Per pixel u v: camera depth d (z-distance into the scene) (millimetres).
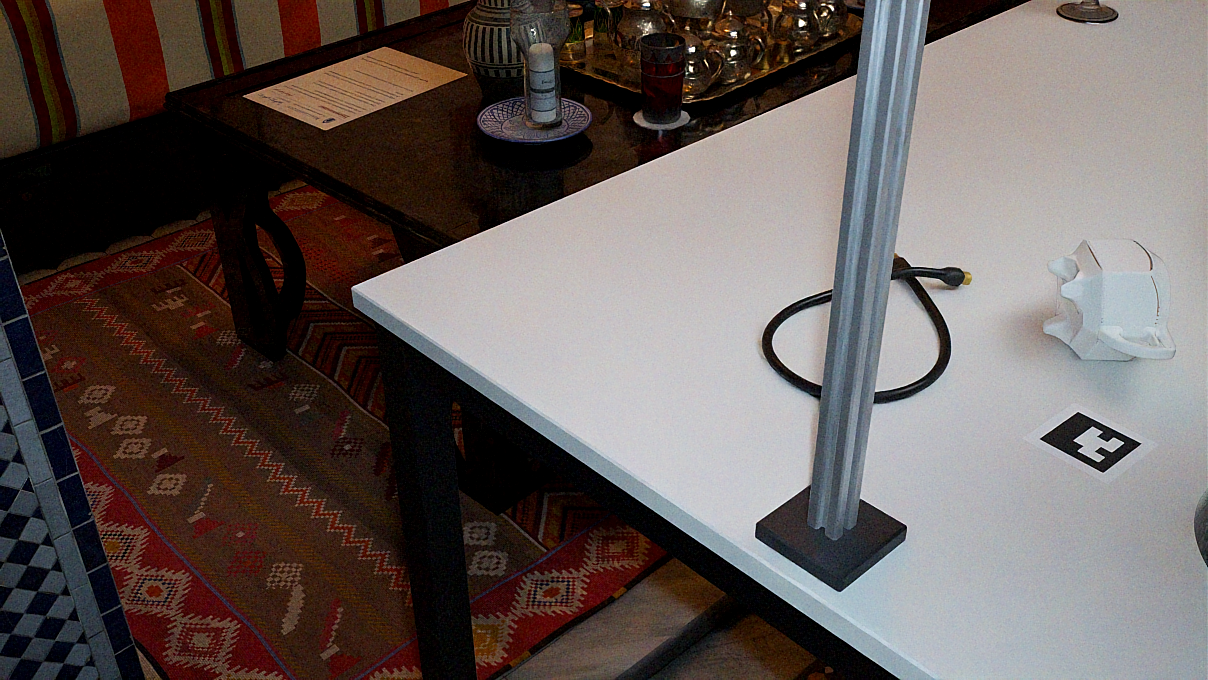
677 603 1634
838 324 588
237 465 1884
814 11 2058
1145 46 1313
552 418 768
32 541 977
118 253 2454
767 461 730
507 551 1716
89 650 1060
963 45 1324
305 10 2544
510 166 1708
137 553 1722
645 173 1066
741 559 672
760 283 905
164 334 2200
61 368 2112
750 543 670
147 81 2368
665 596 1645
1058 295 842
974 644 608
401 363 917
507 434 837
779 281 907
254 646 1574
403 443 971
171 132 2483
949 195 1023
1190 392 784
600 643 1576
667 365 816
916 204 1010
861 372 596
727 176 1059
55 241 2405
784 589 654
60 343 2179
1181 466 722
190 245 2479
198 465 1885
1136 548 664
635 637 1584
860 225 560
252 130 1814
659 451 739
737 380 801
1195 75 1241
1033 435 748
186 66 2410
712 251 947
